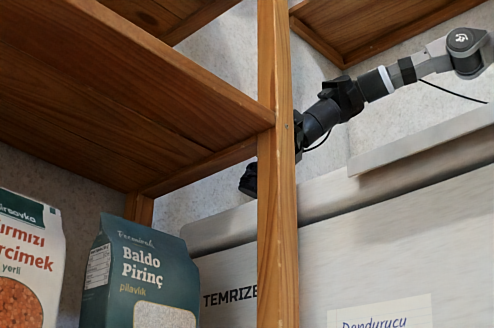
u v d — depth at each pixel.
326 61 1.531
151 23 0.920
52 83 0.570
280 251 0.560
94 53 0.525
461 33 0.909
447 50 0.923
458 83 1.275
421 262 0.529
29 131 0.660
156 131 0.655
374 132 1.412
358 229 0.602
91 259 0.549
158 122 0.638
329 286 0.599
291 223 0.591
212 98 0.592
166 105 0.605
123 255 0.527
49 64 0.540
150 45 0.523
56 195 0.734
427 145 0.536
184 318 0.549
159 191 0.790
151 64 0.540
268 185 0.610
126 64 0.541
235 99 0.597
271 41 0.711
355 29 1.471
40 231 0.511
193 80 0.563
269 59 0.699
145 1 0.872
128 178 0.771
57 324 0.662
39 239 0.505
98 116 0.627
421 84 1.358
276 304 0.533
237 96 0.602
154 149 0.694
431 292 0.506
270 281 0.551
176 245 0.618
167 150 0.696
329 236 0.628
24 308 0.462
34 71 0.551
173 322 0.536
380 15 1.417
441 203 0.539
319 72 1.472
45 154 0.714
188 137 0.666
